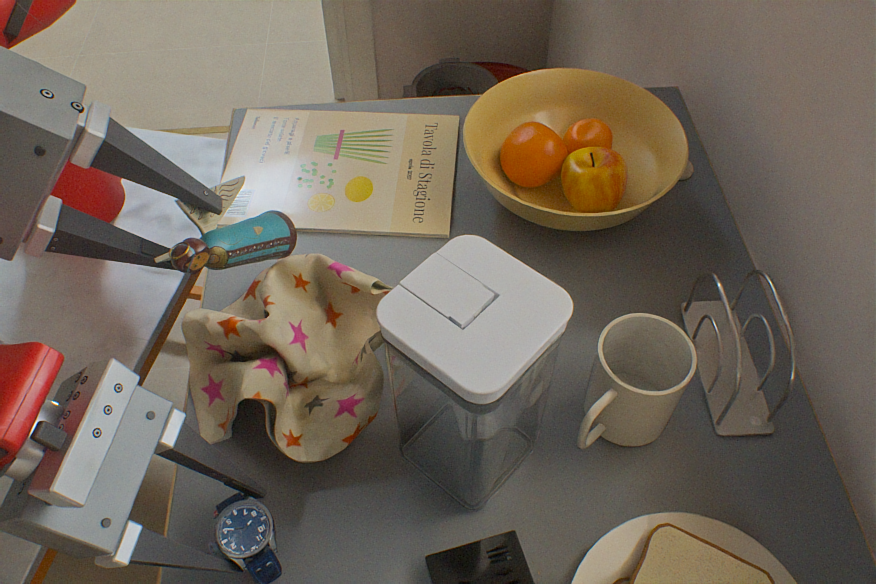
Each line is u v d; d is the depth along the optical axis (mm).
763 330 735
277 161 886
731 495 630
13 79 426
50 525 456
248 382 635
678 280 775
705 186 860
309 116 937
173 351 1630
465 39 1880
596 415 592
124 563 493
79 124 442
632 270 784
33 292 1025
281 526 619
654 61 1117
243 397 622
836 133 651
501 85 855
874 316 612
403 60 1917
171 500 635
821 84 669
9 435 406
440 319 491
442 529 616
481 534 613
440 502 631
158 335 999
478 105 834
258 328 647
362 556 603
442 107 954
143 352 963
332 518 623
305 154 893
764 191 795
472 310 495
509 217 833
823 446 656
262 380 638
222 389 675
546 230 820
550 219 748
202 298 770
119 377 469
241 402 693
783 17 728
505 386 471
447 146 898
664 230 818
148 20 2442
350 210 835
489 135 856
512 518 621
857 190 625
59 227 491
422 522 620
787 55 726
